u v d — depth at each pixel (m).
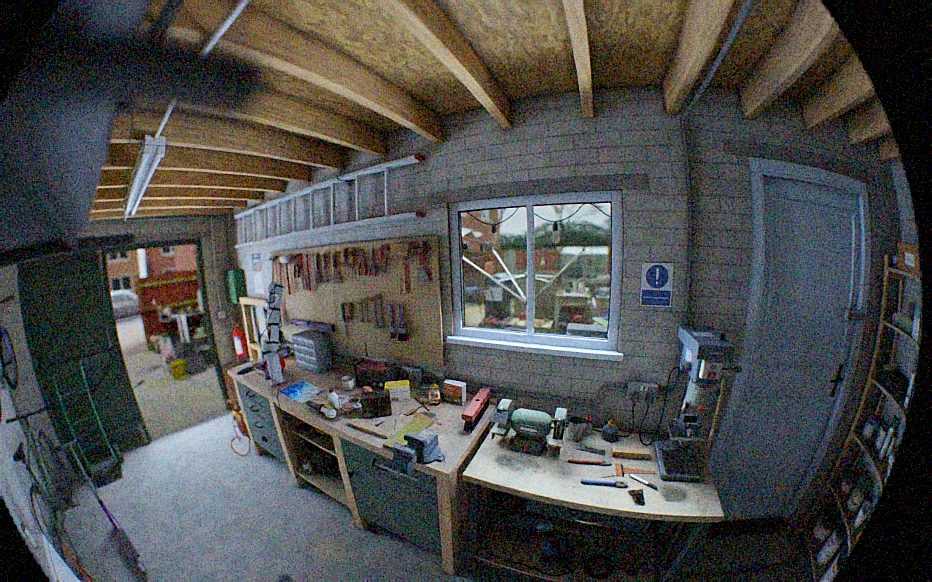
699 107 0.850
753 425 0.942
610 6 0.542
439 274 1.641
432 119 1.379
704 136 0.874
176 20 0.329
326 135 1.259
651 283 1.121
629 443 1.168
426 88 1.142
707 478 0.808
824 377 0.678
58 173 0.117
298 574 1.188
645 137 1.013
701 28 0.404
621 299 1.212
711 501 0.692
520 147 1.301
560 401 1.423
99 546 0.691
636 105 0.996
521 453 1.230
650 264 1.111
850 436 0.456
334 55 0.785
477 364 1.629
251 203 2.583
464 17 0.682
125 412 1.911
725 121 0.801
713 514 0.632
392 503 1.358
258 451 2.271
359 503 1.526
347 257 1.936
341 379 1.828
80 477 1.172
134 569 0.731
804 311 0.757
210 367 4.322
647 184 1.054
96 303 1.706
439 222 1.591
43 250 0.274
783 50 0.305
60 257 1.285
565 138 1.190
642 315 1.164
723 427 1.001
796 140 0.607
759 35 0.353
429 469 1.122
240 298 2.779
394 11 0.512
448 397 1.650
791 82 0.363
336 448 1.496
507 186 1.369
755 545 0.747
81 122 0.107
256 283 2.739
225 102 0.114
